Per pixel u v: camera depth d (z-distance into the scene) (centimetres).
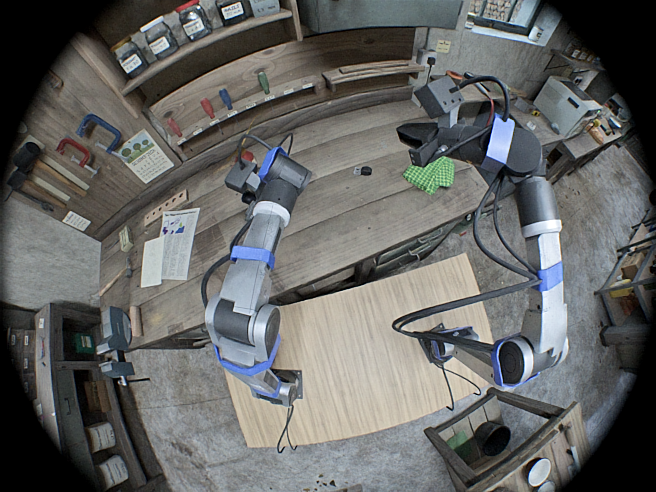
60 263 77.0
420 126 32.5
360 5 33.3
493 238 156.9
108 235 86.6
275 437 52.1
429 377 54.8
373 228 73.6
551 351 16.0
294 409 55.2
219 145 83.0
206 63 50.0
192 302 70.7
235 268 29.6
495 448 80.7
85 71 26.7
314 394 56.4
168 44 32.2
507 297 140.3
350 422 52.6
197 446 119.9
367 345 60.0
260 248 30.6
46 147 33.2
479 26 64.3
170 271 75.5
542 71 81.9
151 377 141.7
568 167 133.1
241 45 49.6
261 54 54.3
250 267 29.6
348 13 35.2
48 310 83.6
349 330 61.8
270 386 35.9
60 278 85.2
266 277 29.8
